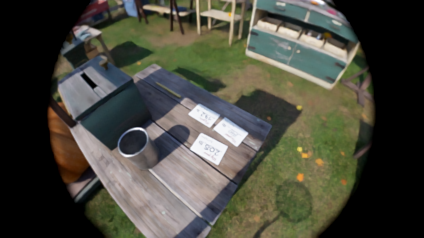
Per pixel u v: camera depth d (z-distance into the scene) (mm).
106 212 924
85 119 288
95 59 410
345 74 2059
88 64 394
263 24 1866
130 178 348
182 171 364
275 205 1001
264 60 2172
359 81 1978
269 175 1136
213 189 337
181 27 2709
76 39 614
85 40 1513
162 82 583
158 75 613
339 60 1501
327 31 1810
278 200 1019
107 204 967
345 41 1719
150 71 632
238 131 436
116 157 382
